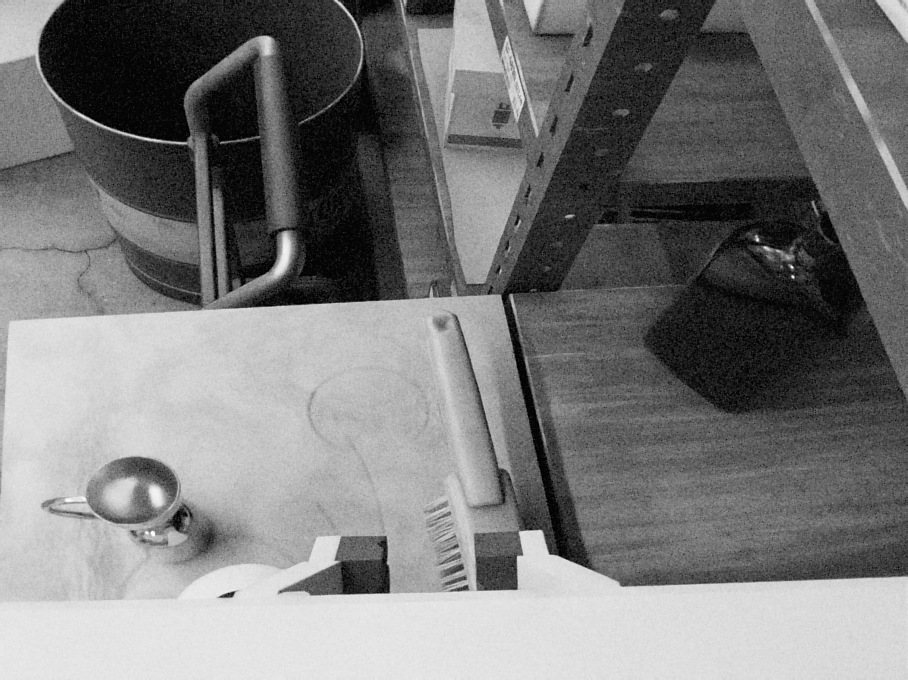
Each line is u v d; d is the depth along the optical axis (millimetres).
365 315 653
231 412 608
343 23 1317
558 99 502
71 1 1255
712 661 141
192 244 1412
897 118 249
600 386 647
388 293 1634
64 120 1247
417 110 1009
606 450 625
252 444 600
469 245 903
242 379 620
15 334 617
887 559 610
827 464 638
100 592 547
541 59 592
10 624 156
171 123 1638
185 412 605
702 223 779
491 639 149
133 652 147
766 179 567
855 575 602
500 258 678
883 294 249
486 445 544
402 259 1278
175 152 1173
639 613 156
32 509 565
